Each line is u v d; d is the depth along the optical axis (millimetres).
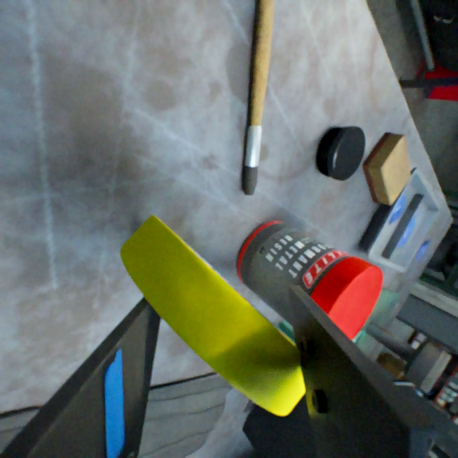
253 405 367
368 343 572
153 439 246
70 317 164
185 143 164
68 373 178
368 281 175
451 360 5805
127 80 133
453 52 1446
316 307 86
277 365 90
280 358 90
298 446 316
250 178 192
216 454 364
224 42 154
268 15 153
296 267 186
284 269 191
